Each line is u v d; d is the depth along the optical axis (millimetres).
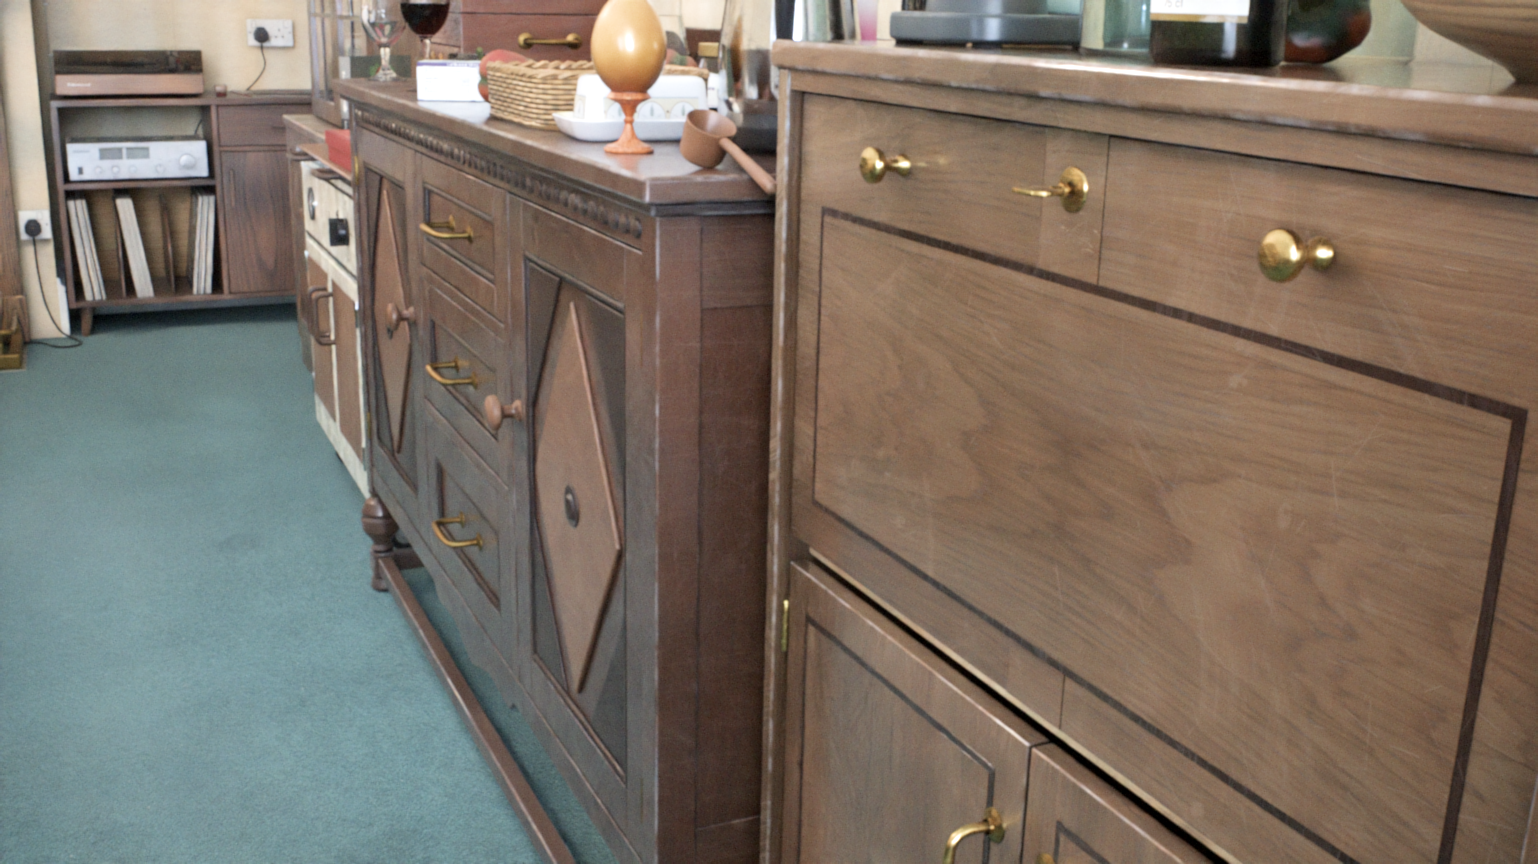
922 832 1126
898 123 1061
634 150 1395
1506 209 615
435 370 2157
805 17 1357
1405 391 671
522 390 1715
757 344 1330
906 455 1094
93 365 4397
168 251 4843
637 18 1357
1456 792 666
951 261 1013
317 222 3198
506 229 1710
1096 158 861
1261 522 764
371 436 2684
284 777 2109
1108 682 896
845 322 1162
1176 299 809
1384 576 693
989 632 1015
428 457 2238
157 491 3301
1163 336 821
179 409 3954
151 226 5082
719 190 1244
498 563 1903
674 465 1322
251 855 1914
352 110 2532
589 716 1620
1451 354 648
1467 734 658
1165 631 843
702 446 1333
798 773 1327
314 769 2133
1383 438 686
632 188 1241
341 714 2300
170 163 4743
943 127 1007
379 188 2418
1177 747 843
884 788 1176
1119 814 901
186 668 2440
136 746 2182
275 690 2373
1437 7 723
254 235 4859
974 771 1048
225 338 4778
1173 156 800
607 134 1503
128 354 4540
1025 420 951
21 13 4466
